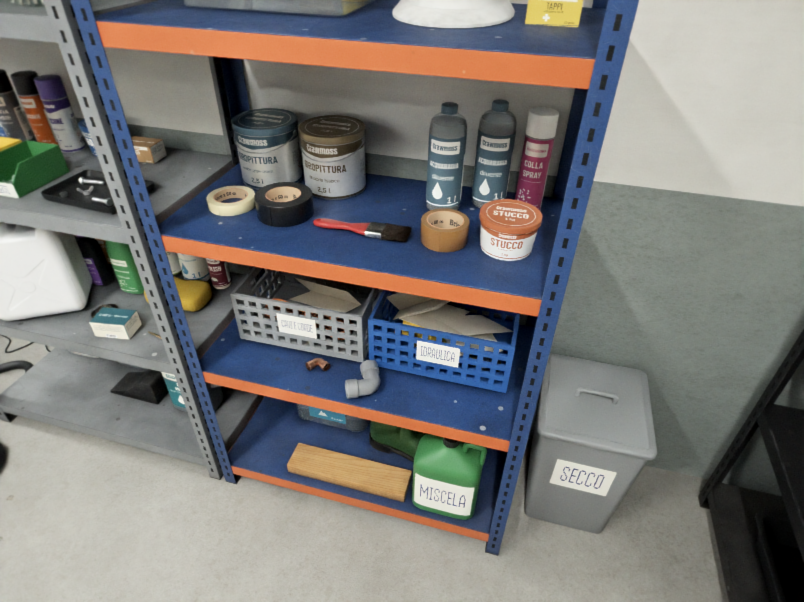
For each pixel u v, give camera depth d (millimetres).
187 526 1619
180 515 1647
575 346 1597
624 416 1413
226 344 1504
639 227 1326
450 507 1511
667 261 1359
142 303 1649
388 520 1643
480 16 900
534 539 1600
